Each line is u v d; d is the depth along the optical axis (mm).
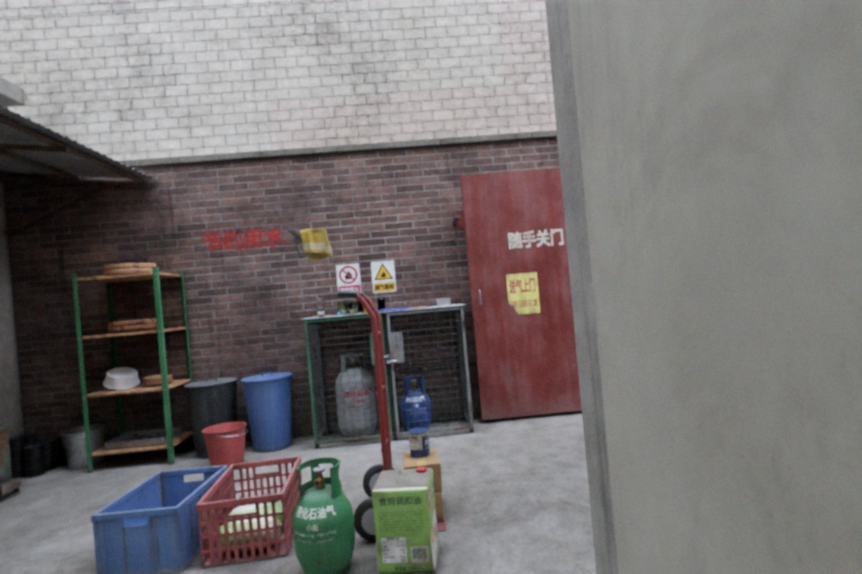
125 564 2104
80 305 4111
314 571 1916
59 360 4097
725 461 518
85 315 4112
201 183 4175
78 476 3608
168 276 3988
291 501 2371
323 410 4175
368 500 2220
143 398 4129
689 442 585
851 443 365
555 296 4118
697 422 564
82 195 4083
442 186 4283
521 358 4097
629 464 760
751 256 453
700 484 569
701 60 500
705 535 568
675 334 595
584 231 874
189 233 4165
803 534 419
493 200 4100
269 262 4197
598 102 758
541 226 4119
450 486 2799
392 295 4249
